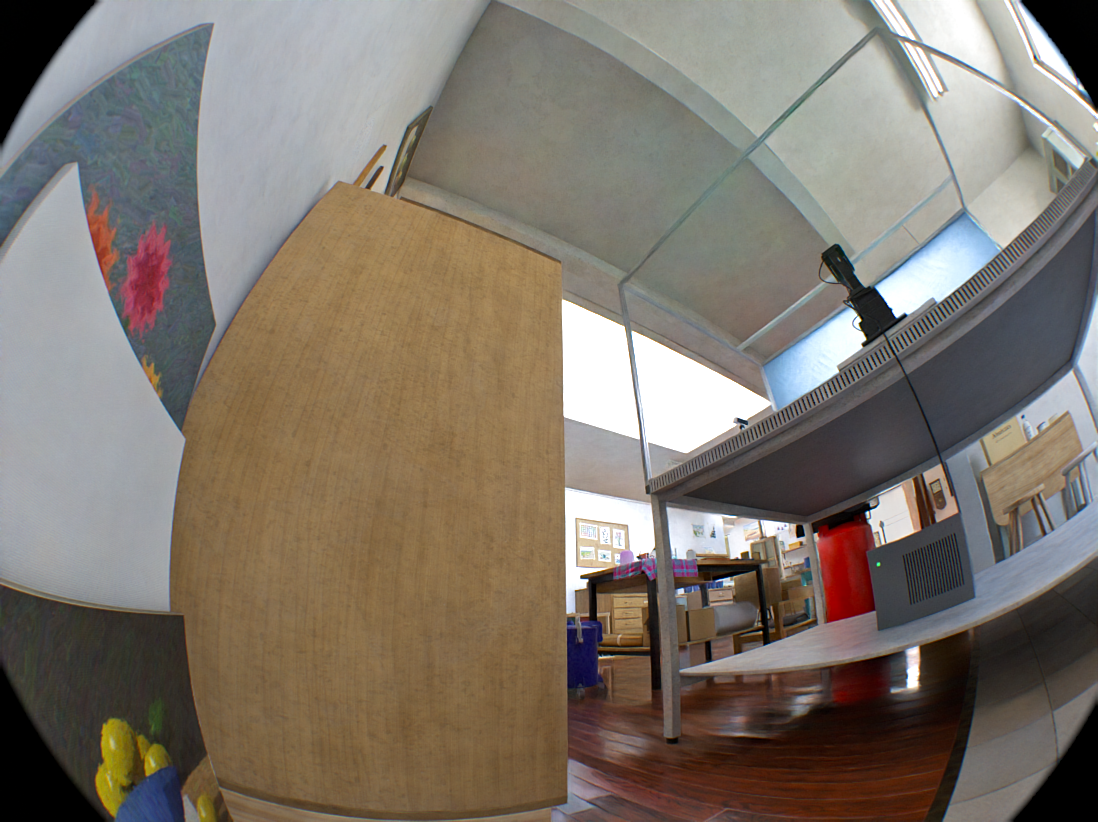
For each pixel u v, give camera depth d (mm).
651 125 1731
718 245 2419
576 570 4608
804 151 1706
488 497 601
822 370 1874
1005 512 869
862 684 797
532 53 1385
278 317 535
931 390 718
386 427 564
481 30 1250
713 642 4142
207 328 402
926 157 1412
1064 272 258
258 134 336
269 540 393
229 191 342
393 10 447
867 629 791
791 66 1255
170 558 293
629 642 2026
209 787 125
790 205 2062
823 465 1103
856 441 958
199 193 273
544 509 644
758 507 1458
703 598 2879
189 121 169
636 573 2040
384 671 391
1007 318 449
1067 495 534
